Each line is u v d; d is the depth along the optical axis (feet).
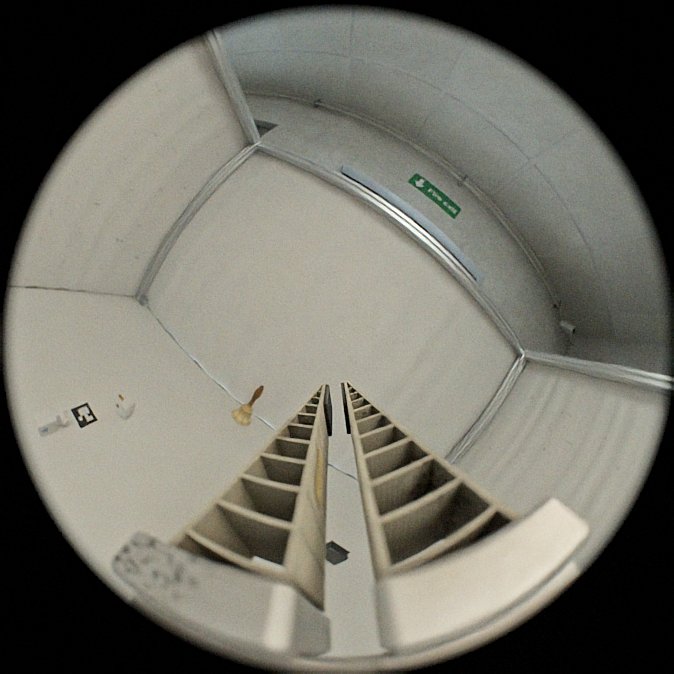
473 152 2.144
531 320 3.212
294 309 2.286
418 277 2.292
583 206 1.053
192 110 0.764
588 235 1.328
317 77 1.785
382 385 2.390
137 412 1.035
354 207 2.207
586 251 1.588
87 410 0.588
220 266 2.223
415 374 2.406
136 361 1.393
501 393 2.338
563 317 3.054
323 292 2.292
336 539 1.284
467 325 2.365
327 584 0.752
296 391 2.374
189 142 1.153
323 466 0.193
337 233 2.244
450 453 2.488
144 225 1.524
